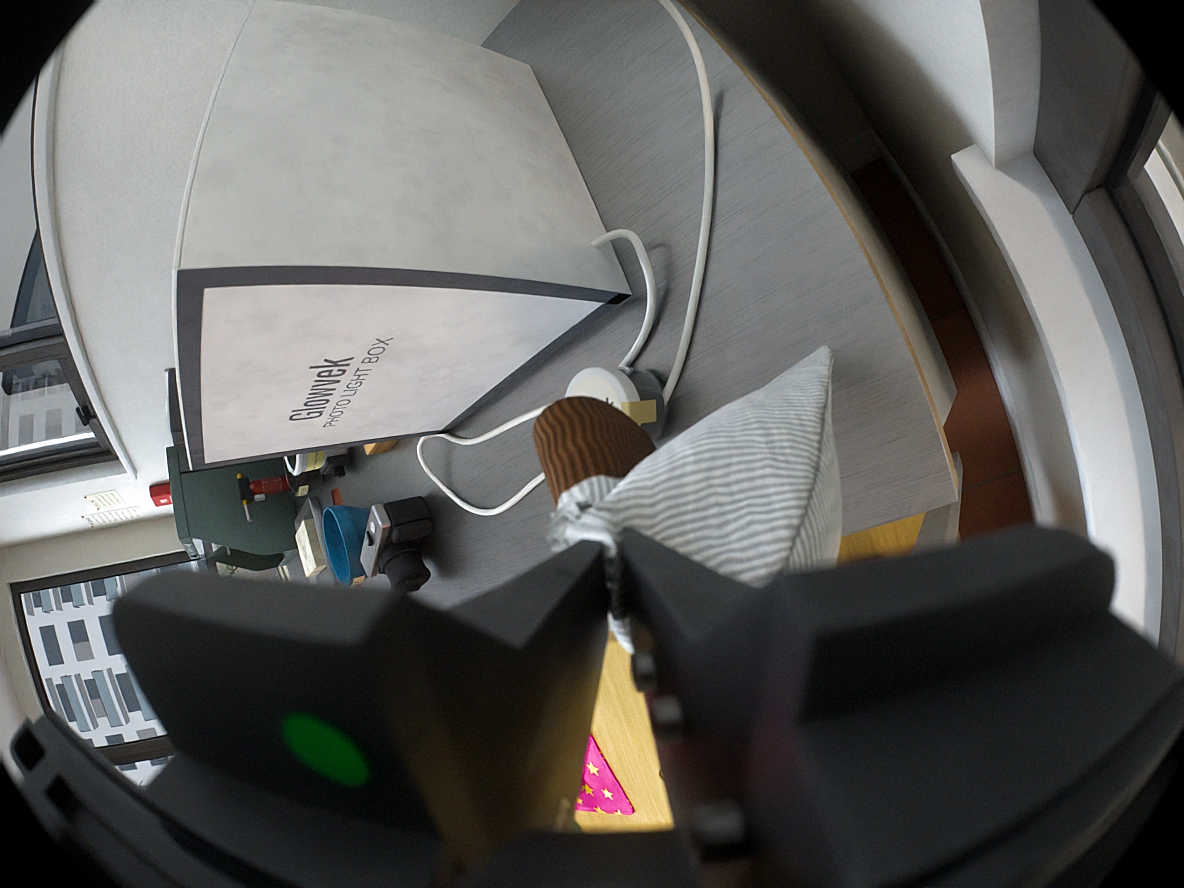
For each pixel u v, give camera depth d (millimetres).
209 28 197
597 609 78
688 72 237
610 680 414
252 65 147
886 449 204
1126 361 131
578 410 123
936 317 768
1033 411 408
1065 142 98
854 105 611
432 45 250
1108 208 100
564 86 306
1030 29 58
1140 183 77
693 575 63
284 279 155
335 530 667
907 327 230
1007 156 153
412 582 498
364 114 193
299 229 155
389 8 294
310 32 178
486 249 222
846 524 222
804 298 222
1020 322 306
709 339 263
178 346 154
